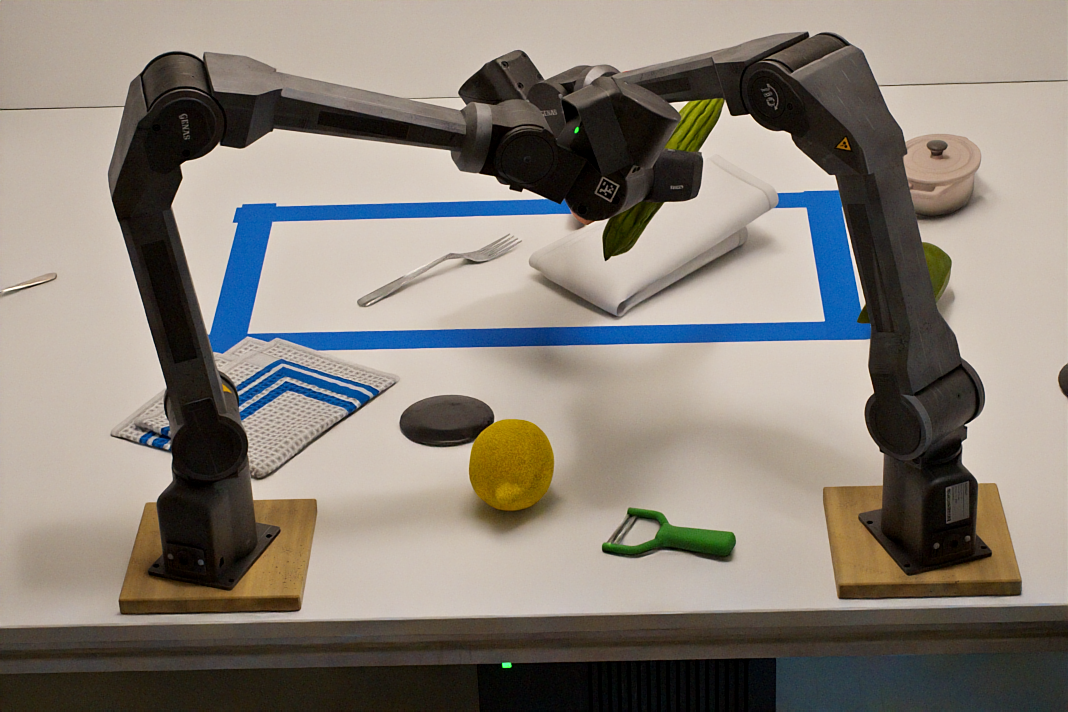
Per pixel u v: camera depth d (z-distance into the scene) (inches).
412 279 102.64
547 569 84.23
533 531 86.25
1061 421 91.29
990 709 108.61
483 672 103.09
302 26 116.80
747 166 110.80
